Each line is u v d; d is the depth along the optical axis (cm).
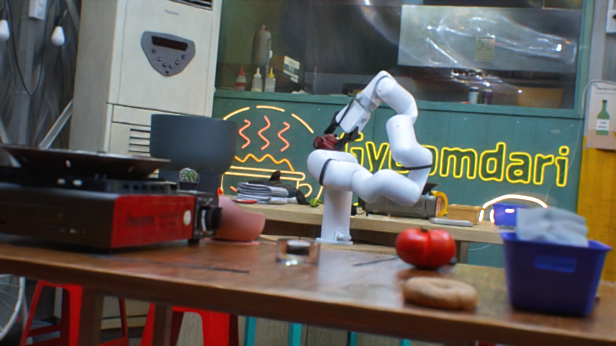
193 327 329.1
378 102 273.3
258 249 143.3
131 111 385.7
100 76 384.3
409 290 93.8
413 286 93.6
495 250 421.8
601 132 406.5
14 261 103.5
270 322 319.5
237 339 291.8
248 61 634.7
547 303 95.7
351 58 762.2
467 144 427.8
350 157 273.0
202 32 411.5
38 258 105.0
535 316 92.7
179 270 105.5
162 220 127.3
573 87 702.2
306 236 316.4
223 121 352.5
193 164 348.9
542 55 628.9
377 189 245.2
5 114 638.3
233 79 607.9
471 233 268.0
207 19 413.2
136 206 119.1
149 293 97.8
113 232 113.7
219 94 469.1
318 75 771.0
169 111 400.9
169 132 348.5
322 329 313.2
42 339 352.1
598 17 408.9
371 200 249.9
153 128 356.1
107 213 113.8
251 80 644.4
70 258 107.9
